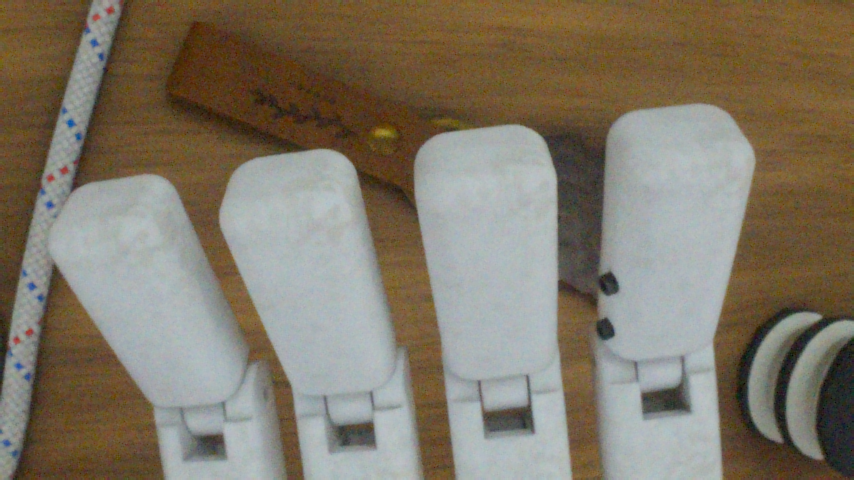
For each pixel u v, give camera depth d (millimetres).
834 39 237
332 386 81
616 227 69
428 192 64
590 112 208
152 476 178
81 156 168
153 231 66
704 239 66
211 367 79
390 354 81
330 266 67
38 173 165
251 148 180
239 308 182
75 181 168
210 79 168
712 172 61
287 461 188
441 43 193
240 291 182
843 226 243
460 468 84
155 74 172
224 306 82
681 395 85
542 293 71
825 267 241
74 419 171
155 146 173
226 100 170
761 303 232
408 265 195
